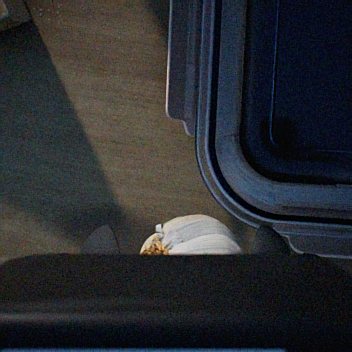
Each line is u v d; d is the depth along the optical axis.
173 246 0.278
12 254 0.391
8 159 0.386
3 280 0.082
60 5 0.372
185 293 0.077
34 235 0.388
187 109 0.356
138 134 0.373
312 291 0.077
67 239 0.386
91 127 0.377
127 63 0.370
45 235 0.387
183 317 0.071
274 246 0.261
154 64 0.368
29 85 0.379
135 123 0.373
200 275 0.083
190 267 0.086
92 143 0.378
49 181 0.384
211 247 0.277
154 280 0.081
